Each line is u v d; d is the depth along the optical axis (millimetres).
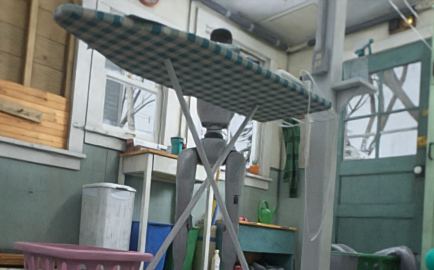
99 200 2728
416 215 3423
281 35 4291
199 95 1727
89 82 3013
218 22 3825
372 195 3725
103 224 2720
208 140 2056
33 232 2776
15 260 2588
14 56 2745
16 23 2751
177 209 2027
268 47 4288
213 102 1799
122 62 1459
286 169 4256
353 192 3859
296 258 4218
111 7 3119
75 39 2973
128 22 1204
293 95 1641
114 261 1108
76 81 2939
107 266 1096
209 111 2056
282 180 4436
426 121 3435
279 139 4457
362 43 2037
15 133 2695
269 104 1767
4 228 2657
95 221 2736
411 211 3455
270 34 4289
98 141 3058
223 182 3920
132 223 3066
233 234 1599
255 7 3825
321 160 2003
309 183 2040
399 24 3654
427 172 2976
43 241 2820
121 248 2808
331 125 2016
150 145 3205
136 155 3029
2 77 2698
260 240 3666
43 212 2818
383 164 3663
